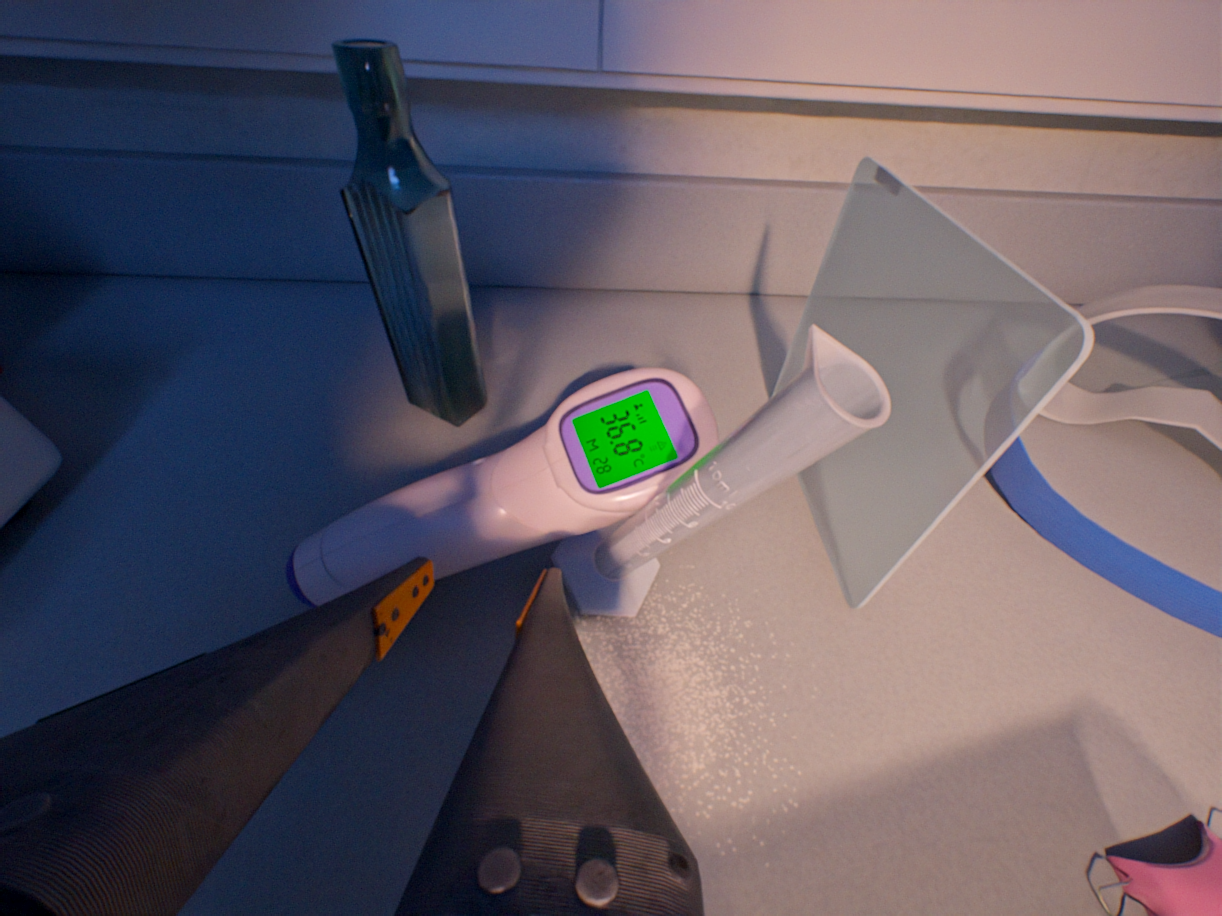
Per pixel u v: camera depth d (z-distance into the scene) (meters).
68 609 0.179
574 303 0.347
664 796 0.149
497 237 0.330
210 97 0.286
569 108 0.296
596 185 0.309
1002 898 0.137
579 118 0.300
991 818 0.149
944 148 0.319
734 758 0.157
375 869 0.134
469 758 0.066
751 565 0.207
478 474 0.161
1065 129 0.313
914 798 0.152
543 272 0.349
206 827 0.065
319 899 0.129
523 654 0.089
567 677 0.083
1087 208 0.330
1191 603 0.193
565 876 0.051
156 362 0.279
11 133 0.295
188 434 0.242
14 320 0.299
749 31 0.250
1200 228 0.343
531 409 0.267
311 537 0.161
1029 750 0.163
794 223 0.330
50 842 0.052
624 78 0.265
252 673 0.079
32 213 0.309
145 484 0.220
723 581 0.201
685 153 0.315
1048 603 0.201
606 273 0.351
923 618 0.194
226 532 0.205
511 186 0.308
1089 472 0.256
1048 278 0.366
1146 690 0.179
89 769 0.059
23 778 0.058
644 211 0.321
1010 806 0.152
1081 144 0.320
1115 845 0.146
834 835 0.145
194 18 0.239
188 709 0.070
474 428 0.255
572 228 0.328
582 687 0.081
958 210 0.328
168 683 0.075
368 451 0.240
